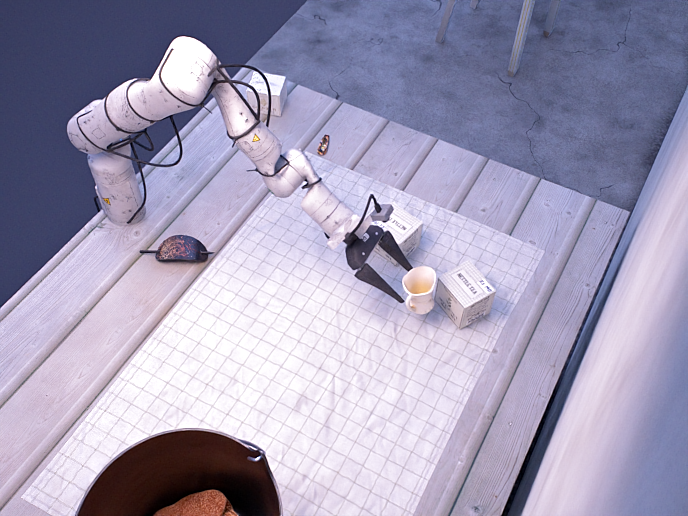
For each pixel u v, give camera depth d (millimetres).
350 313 1763
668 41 3734
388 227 1805
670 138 2559
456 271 1732
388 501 1503
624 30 3780
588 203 1990
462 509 1499
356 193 1988
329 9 3828
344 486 1518
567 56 3653
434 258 1867
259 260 1848
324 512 1487
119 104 1484
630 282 1286
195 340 1709
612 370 910
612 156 3258
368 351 1704
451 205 1973
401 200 1978
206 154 2059
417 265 1852
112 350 1690
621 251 2347
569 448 1046
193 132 2108
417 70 3567
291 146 2087
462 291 1699
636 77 3571
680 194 1071
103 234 1884
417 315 1765
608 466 598
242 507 1471
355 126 2141
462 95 3470
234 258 1850
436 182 2021
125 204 1845
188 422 1591
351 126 2141
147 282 1801
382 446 1570
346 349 1705
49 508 1481
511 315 1774
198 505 1412
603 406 833
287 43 3659
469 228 1927
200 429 1341
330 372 1669
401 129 2139
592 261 1876
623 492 484
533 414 1624
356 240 1625
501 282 1829
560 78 3556
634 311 964
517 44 3416
